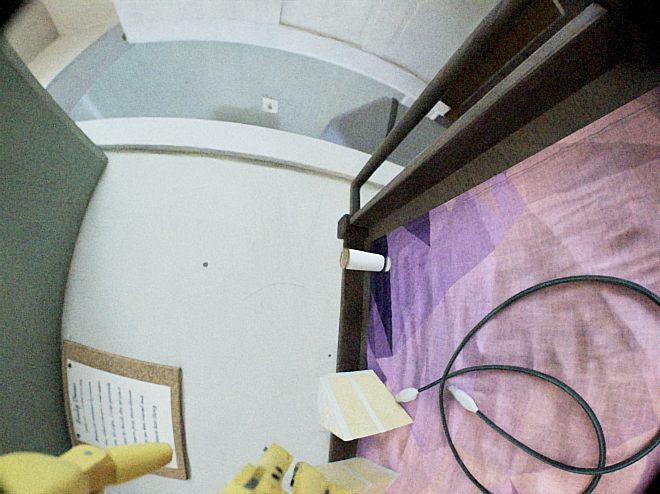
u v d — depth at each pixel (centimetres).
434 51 54.9
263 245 34.1
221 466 23.0
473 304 12.4
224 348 28.7
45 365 13.1
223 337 29.0
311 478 5.7
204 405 25.4
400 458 14.9
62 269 19.2
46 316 15.2
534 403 6.2
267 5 41.7
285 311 33.0
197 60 70.8
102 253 24.3
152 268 27.3
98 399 17.7
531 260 8.4
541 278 7.7
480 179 12.4
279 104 110.2
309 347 32.9
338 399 18.2
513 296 9.2
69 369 16.7
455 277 14.5
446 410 12.2
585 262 5.2
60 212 17.6
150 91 82.2
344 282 30.9
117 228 26.0
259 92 99.7
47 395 11.7
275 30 53.4
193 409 24.6
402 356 19.4
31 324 11.9
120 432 17.6
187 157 32.5
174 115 108.1
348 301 30.5
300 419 29.5
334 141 63.4
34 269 13.2
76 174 19.3
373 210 25.4
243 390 28.0
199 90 91.8
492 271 11.2
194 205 31.5
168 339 26.0
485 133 10.1
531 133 7.8
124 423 18.5
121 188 27.1
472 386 10.7
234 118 120.2
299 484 5.1
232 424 26.0
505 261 10.3
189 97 95.5
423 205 19.5
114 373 20.3
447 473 9.4
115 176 26.9
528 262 8.6
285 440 27.8
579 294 5.4
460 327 13.2
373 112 55.8
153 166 30.0
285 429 28.3
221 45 65.1
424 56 58.8
